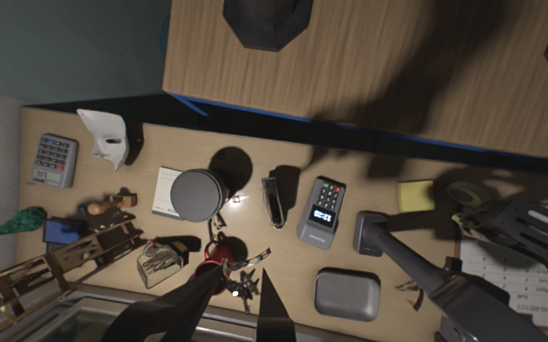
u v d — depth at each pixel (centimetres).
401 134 32.4
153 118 80.8
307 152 36.8
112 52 59.3
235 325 38.0
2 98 39.0
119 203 38.1
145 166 40.0
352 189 36.6
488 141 30.2
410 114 30.8
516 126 29.8
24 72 41.3
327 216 33.7
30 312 23.9
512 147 30.0
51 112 40.8
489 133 30.1
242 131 130.1
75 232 40.9
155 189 40.2
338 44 31.0
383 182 36.0
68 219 42.4
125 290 42.7
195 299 10.1
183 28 33.0
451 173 34.8
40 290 40.7
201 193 26.9
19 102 41.2
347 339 38.0
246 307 35.2
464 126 30.3
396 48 30.3
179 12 32.8
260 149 37.5
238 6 31.0
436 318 37.1
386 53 30.5
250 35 31.2
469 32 29.3
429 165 35.0
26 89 41.8
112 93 60.9
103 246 42.2
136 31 67.1
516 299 35.2
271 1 25.7
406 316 37.6
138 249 41.6
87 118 37.0
